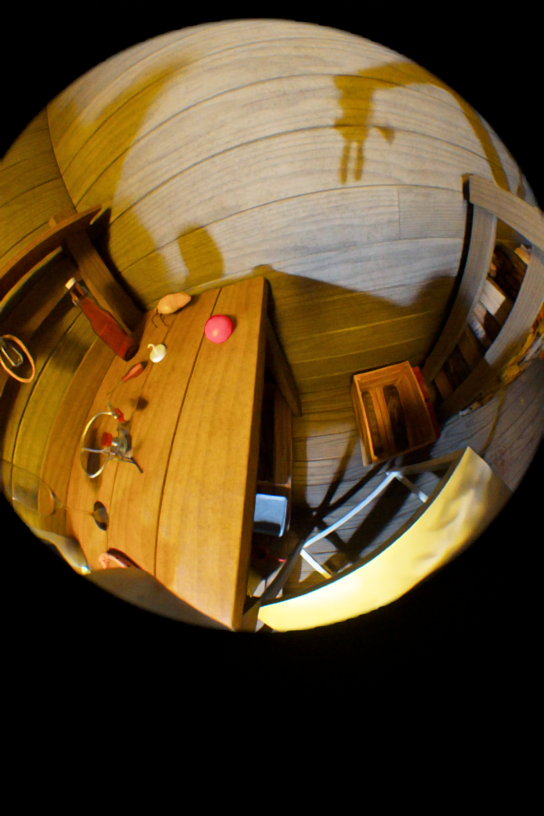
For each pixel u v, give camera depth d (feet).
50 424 0.753
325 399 3.359
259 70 0.425
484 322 1.092
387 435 2.366
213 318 1.139
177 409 0.936
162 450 0.764
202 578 0.213
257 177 1.176
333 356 2.704
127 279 1.919
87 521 0.347
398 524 1.118
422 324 2.083
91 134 0.581
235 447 0.703
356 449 2.465
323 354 2.668
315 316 2.162
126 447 0.770
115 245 1.586
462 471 0.393
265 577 0.893
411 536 0.285
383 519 1.336
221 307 1.518
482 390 0.971
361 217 1.304
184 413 0.905
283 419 2.653
